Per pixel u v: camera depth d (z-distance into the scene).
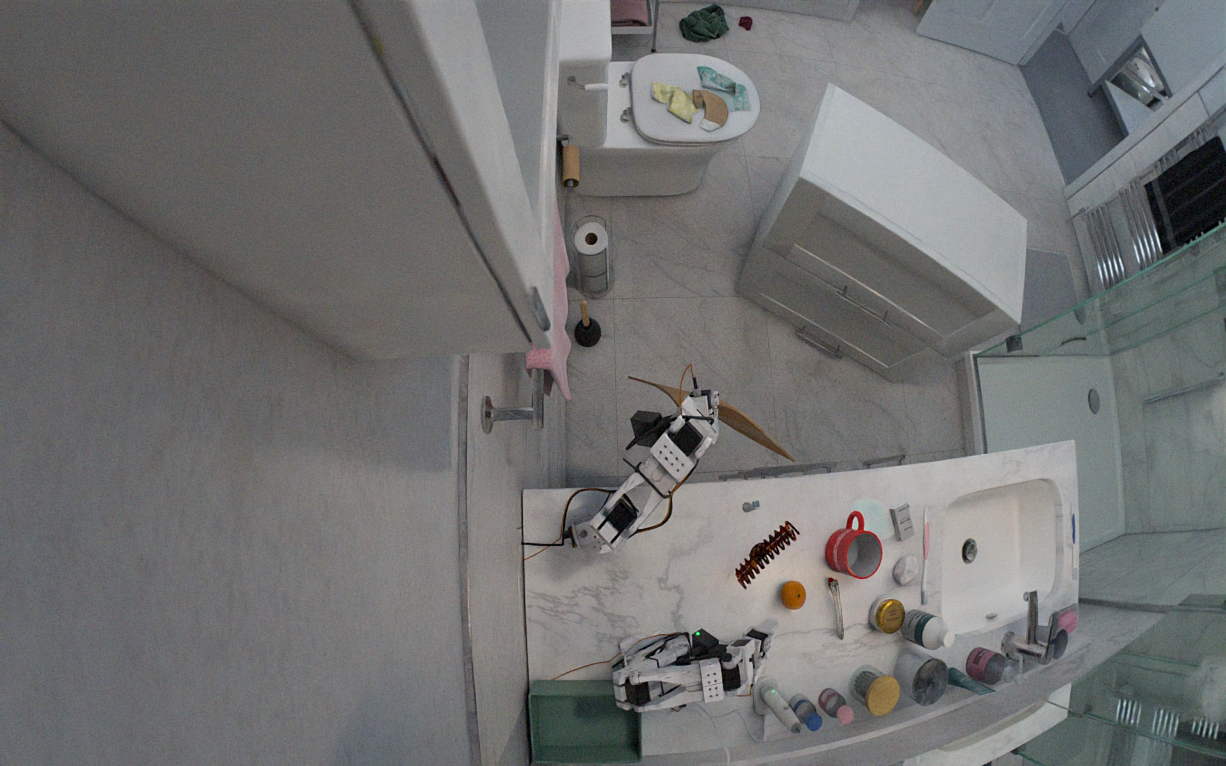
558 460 1.535
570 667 0.839
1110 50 1.967
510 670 0.711
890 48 2.177
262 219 0.144
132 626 0.110
